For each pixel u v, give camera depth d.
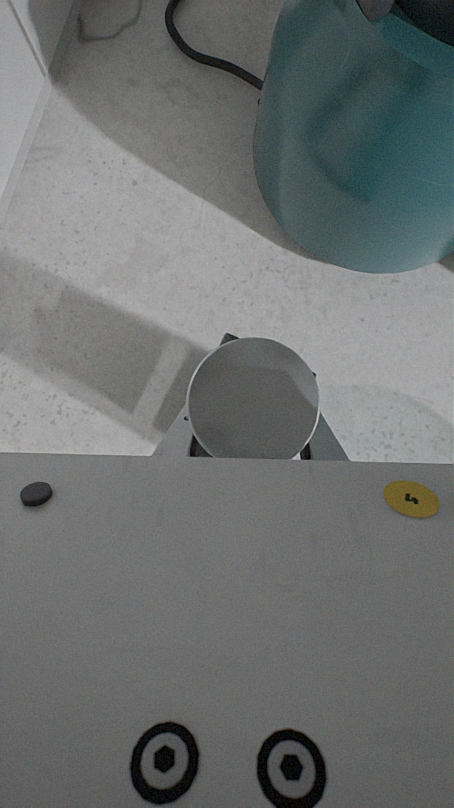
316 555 0.079
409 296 0.321
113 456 0.105
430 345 0.318
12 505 0.091
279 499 0.092
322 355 0.316
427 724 0.057
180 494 0.093
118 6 0.335
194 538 0.083
